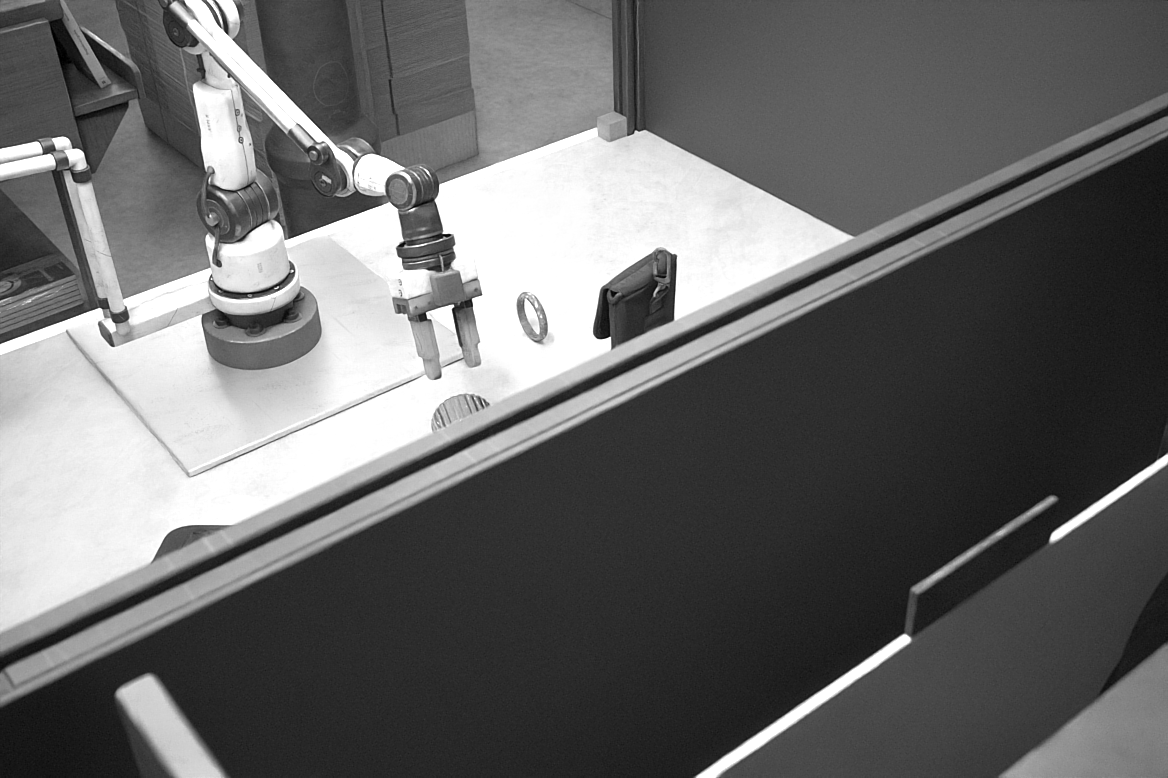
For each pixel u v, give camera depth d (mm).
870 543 1017
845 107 2039
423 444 746
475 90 4481
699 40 2248
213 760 547
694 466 840
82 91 2967
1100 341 1097
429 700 787
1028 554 790
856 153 2057
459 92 3954
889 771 807
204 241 3737
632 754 948
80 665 624
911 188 1994
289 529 705
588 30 4864
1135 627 957
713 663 959
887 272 873
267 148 2834
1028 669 869
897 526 1031
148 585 666
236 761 713
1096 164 982
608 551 826
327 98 2743
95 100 2927
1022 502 1143
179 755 547
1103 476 1219
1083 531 824
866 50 1962
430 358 1634
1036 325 1021
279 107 1596
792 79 2107
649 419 793
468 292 1637
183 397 1829
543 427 755
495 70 4607
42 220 3864
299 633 699
